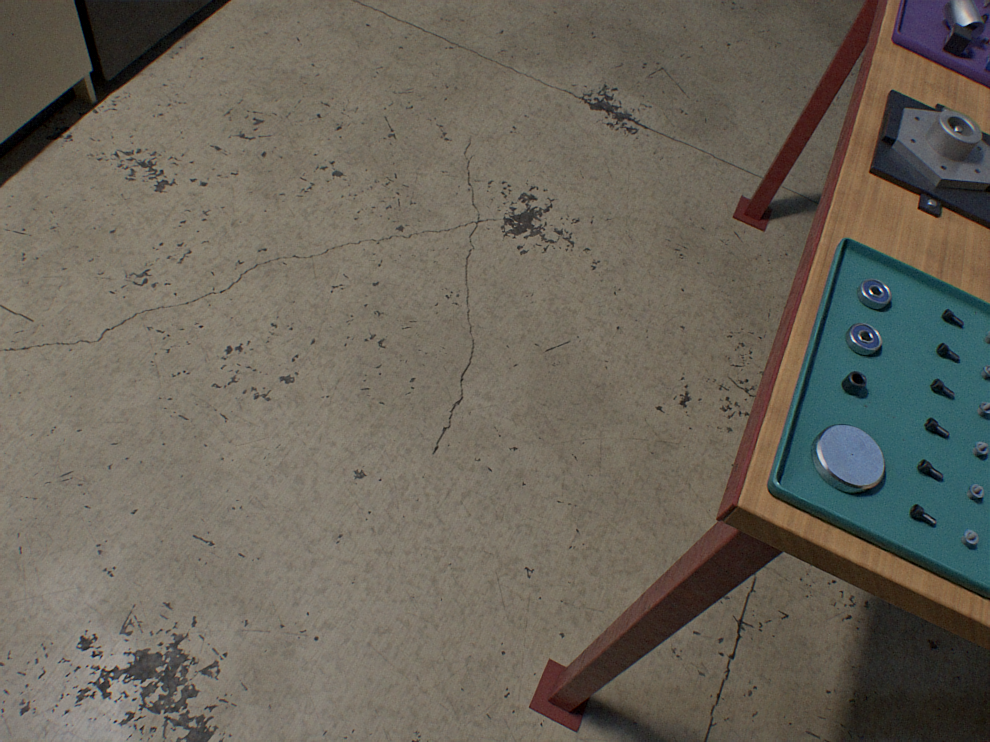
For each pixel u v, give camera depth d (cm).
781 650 148.8
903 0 105.0
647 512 159.7
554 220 198.9
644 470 164.7
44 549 136.9
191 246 176.6
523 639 142.3
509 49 232.5
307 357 166.2
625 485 162.1
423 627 140.6
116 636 131.5
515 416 166.6
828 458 63.1
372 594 142.3
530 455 162.3
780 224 211.3
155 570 138.4
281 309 171.5
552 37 239.0
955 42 100.7
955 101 96.6
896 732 143.5
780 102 240.3
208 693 129.3
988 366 71.9
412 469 156.4
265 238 181.1
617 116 224.3
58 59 174.8
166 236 176.9
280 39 218.6
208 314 167.9
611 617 147.0
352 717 131.0
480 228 193.5
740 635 149.2
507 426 165.0
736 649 147.6
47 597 132.7
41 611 131.4
